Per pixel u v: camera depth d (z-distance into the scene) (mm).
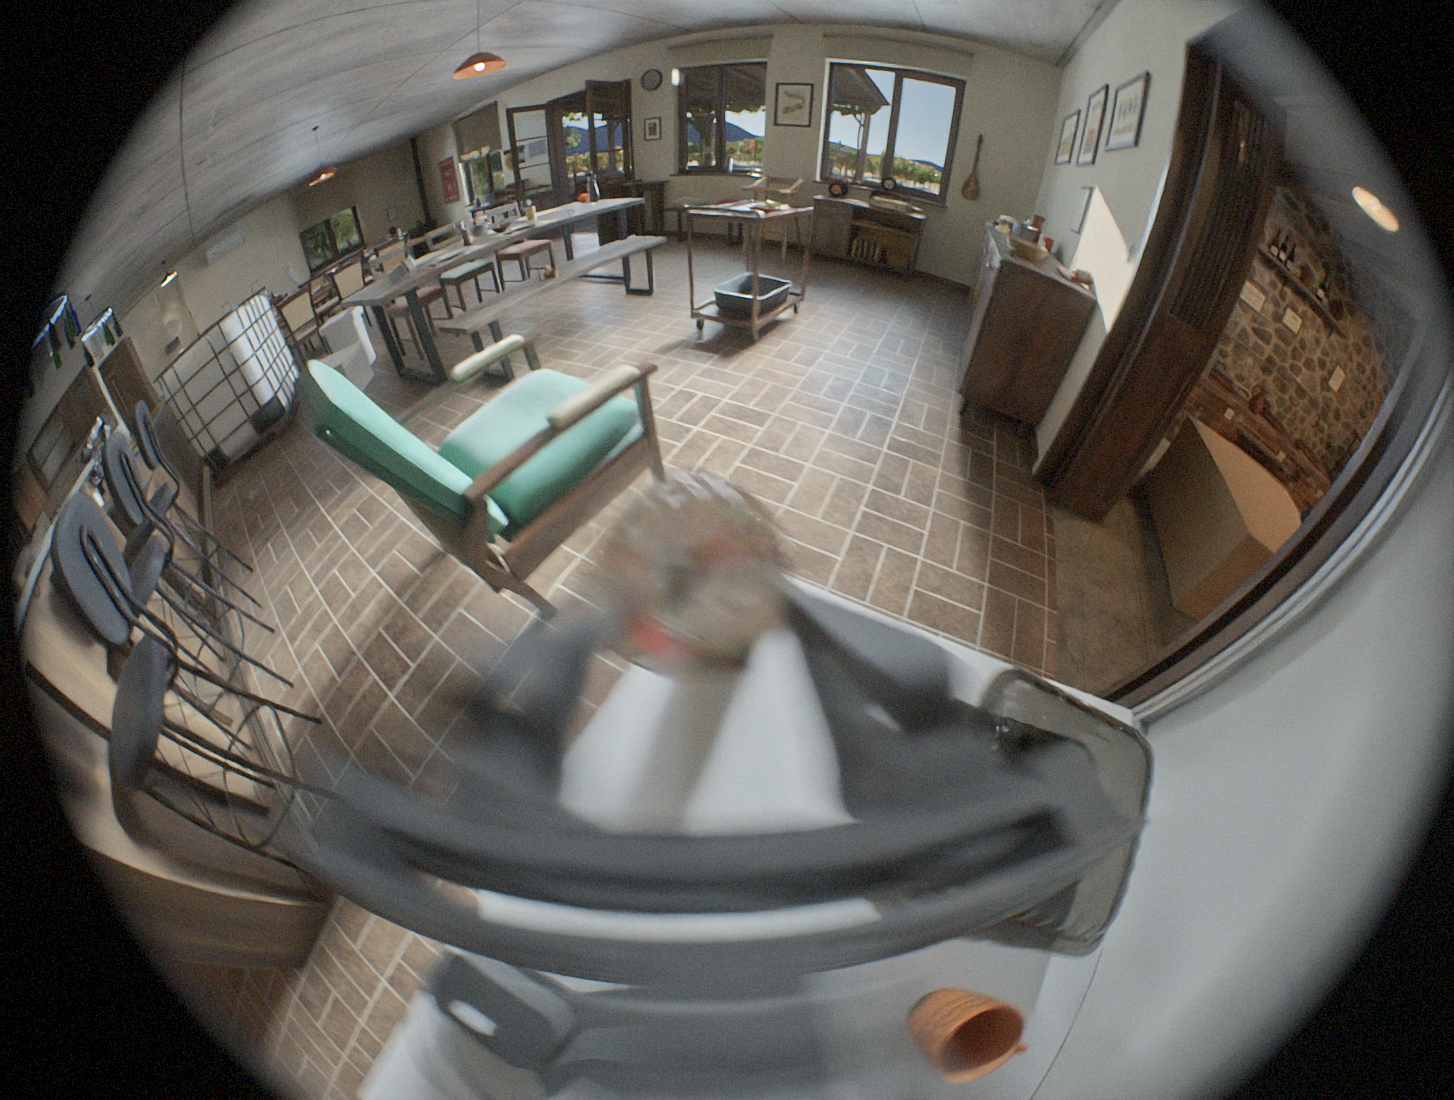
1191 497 1337
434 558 1349
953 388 2246
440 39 1095
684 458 1727
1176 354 945
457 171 4659
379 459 602
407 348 2683
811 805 344
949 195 3074
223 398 1372
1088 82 1047
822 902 64
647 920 265
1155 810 262
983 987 202
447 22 891
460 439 1132
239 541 1299
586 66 2946
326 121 1340
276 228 2829
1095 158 1199
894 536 1499
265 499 1523
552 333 2589
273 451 1844
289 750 583
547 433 942
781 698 414
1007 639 1230
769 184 3615
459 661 66
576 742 92
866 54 2211
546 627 90
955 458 1814
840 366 2302
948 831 52
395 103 1976
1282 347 1463
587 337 2514
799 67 2551
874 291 3330
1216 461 1169
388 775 830
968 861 64
